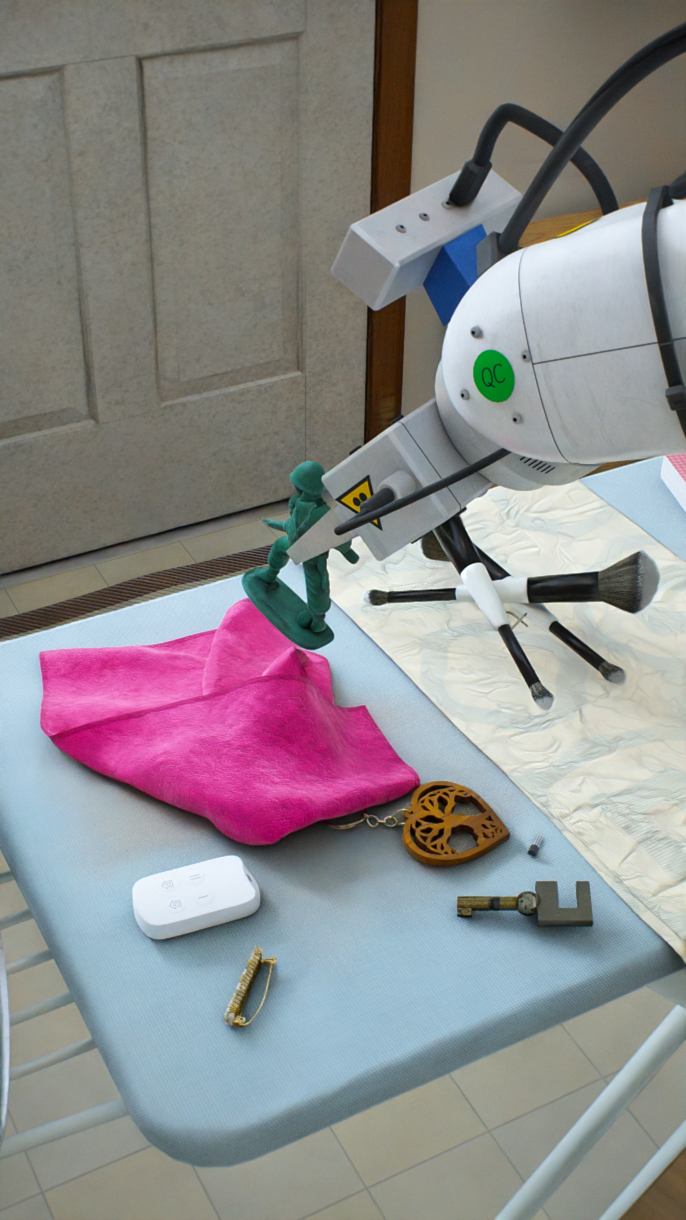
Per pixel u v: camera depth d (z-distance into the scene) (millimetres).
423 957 731
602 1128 1267
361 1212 1620
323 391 2630
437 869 777
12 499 2453
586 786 824
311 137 2361
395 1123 1707
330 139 2379
